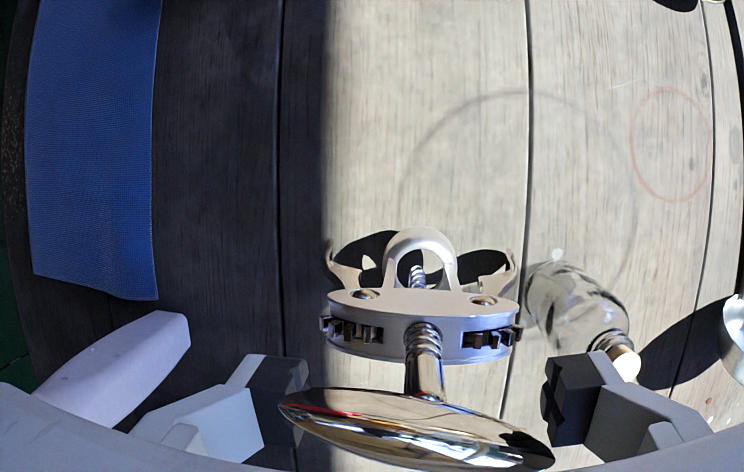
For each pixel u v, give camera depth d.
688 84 0.203
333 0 0.217
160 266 0.252
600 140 0.216
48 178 0.248
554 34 0.209
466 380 0.246
